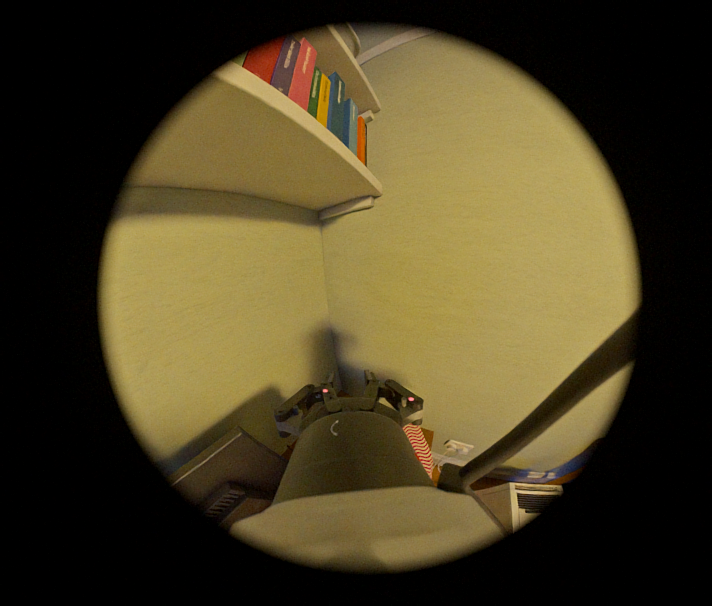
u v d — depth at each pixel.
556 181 0.100
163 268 0.101
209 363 0.187
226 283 0.222
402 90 0.164
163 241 0.093
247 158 0.112
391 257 0.367
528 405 0.234
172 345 0.119
